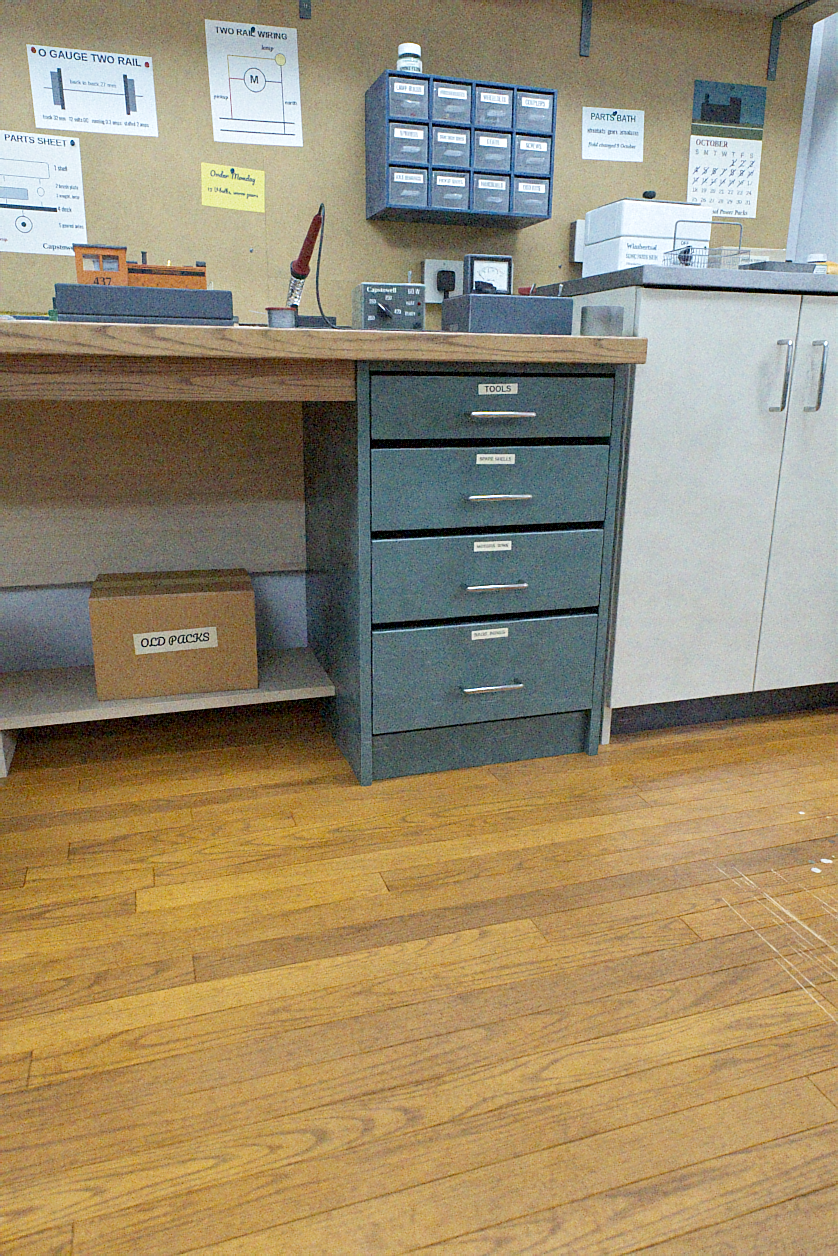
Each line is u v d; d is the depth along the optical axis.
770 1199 0.792
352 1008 1.022
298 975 1.077
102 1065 0.936
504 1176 0.811
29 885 1.260
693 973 1.089
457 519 1.486
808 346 1.637
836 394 1.686
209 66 1.624
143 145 1.627
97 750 1.710
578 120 1.863
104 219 1.639
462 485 1.472
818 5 1.870
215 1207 0.779
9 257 1.608
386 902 1.227
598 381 1.499
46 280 1.636
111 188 1.629
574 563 1.580
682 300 1.533
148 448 1.755
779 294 1.590
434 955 1.117
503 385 1.447
